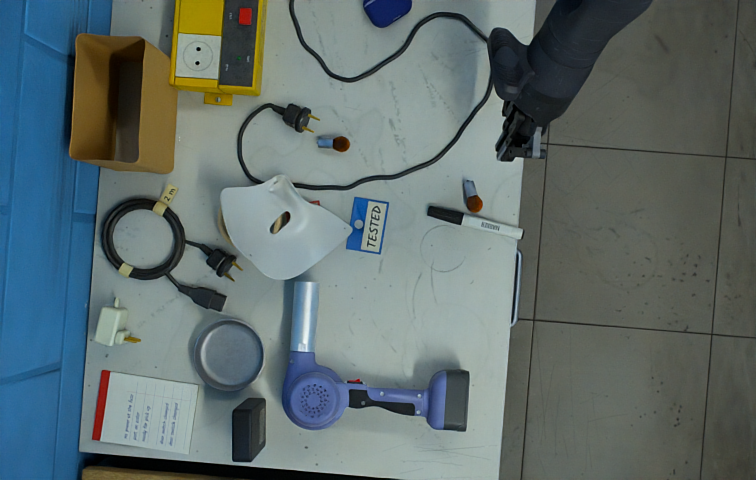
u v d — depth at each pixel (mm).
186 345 1382
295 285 1338
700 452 2199
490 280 1366
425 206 1369
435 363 1370
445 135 1368
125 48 1288
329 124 1373
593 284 2206
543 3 2207
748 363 2194
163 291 1383
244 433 1264
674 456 2201
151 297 1384
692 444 2199
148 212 1383
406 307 1371
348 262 1373
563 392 2210
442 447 1370
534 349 2212
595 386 2207
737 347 2195
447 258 1368
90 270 1390
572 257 2207
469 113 1366
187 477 1378
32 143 1154
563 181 2208
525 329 2212
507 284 1366
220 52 1333
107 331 1344
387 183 1371
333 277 1374
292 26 1375
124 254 1385
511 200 1365
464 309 1368
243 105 1378
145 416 1380
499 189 1365
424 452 1371
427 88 1368
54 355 1275
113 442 1381
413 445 1371
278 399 1378
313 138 1374
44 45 1169
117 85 1381
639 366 2203
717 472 2198
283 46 1375
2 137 1072
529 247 2210
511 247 1365
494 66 1071
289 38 1375
